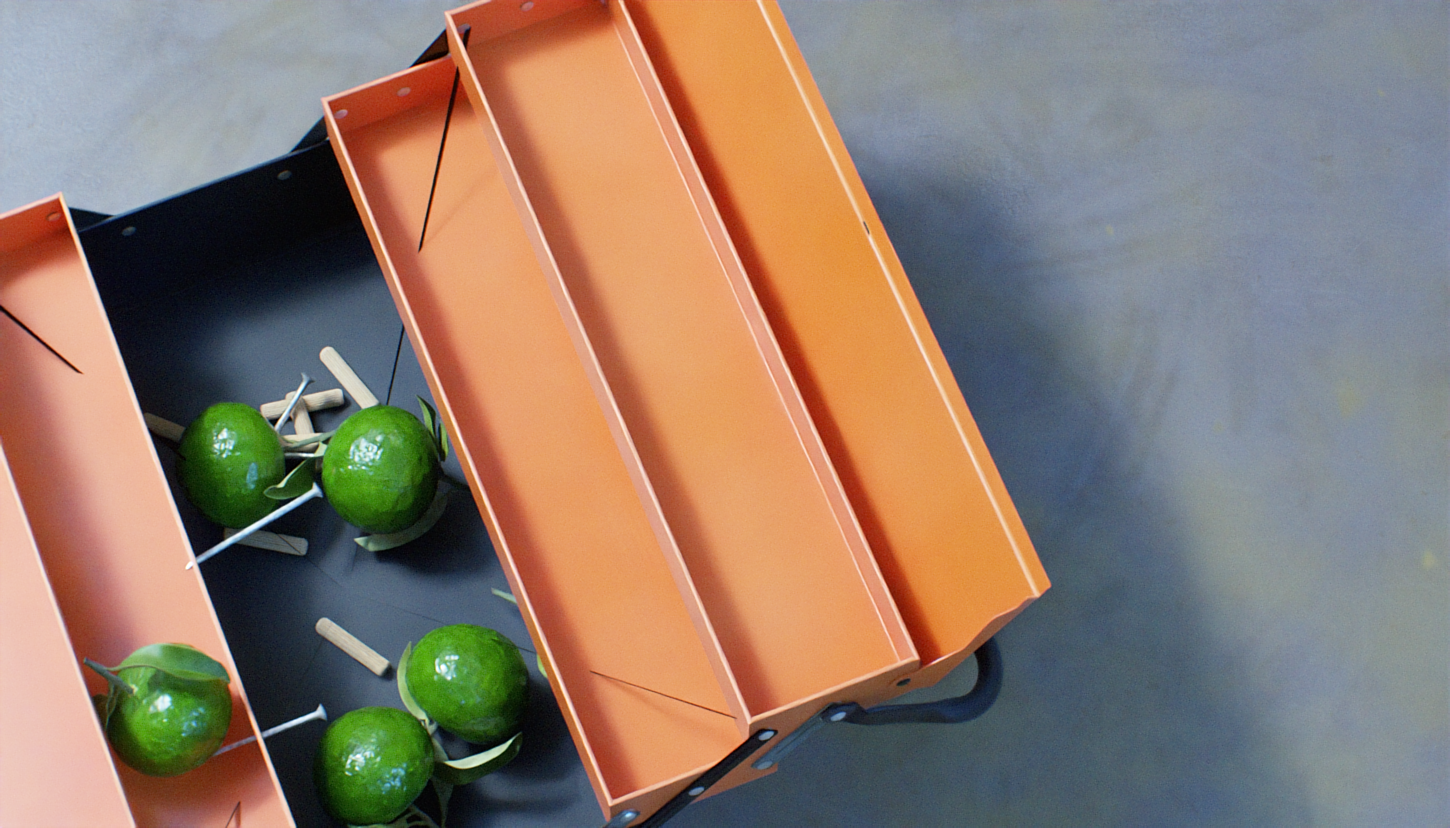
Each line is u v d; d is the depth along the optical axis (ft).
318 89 6.200
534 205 5.623
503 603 5.806
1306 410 5.984
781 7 6.280
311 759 5.699
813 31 6.262
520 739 5.580
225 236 5.946
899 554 5.367
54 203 5.633
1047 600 5.840
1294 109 6.216
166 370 5.956
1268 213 6.133
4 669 5.314
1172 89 6.228
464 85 5.690
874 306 5.383
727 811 5.686
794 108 5.490
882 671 5.204
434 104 5.829
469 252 5.729
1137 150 6.178
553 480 5.580
